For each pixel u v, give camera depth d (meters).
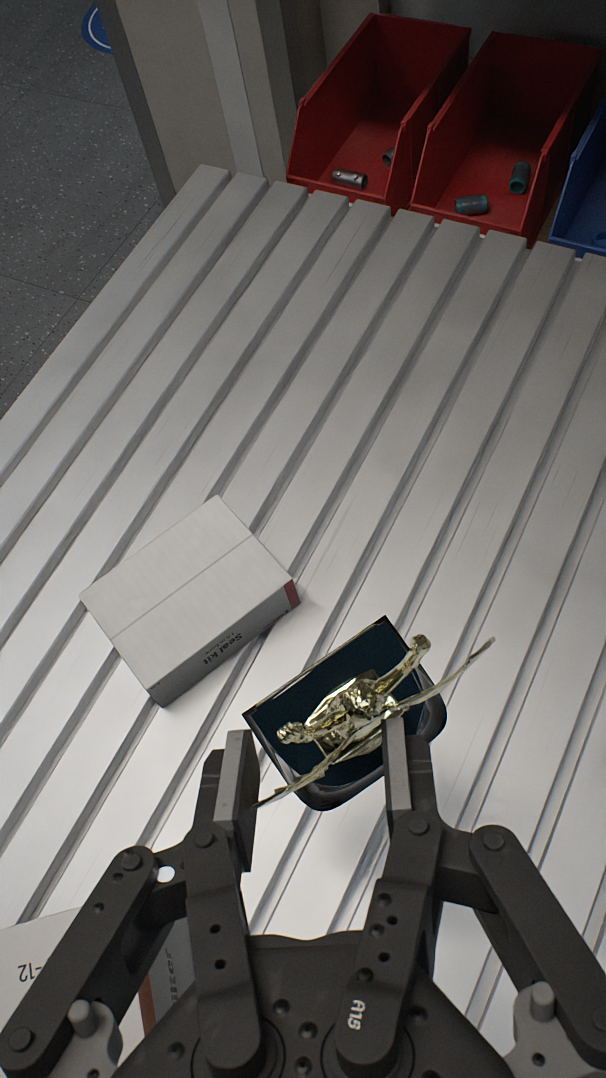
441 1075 0.160
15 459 0.698
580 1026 0.164
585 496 0.603
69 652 0.600
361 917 0.490
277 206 0.798
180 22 1.301
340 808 0.522
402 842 0.208
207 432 0.678
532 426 0.638
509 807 0.508
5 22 2.475
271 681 0.569
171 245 0.792
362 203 0.784
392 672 0.249
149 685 0.536
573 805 0.504
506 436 0.637
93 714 0.575
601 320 0.680
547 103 1.101
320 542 0.615
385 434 0.653
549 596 0.571
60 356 0.742
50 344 1.788
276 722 0.357
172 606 0.561
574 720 0.528
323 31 1.328
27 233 1.977
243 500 0.642
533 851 0.505
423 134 1.054
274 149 1.434
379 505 0.623
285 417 0.675
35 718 0.579
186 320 0.742
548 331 0.695
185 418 0.688
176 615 0.557
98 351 0.748
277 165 1.462
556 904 0.187
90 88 2.236
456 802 0.514
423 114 1.031
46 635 0.609
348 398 0.675
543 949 0.179
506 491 0.614
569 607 0.565
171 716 0.566
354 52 1.104
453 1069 0.161
